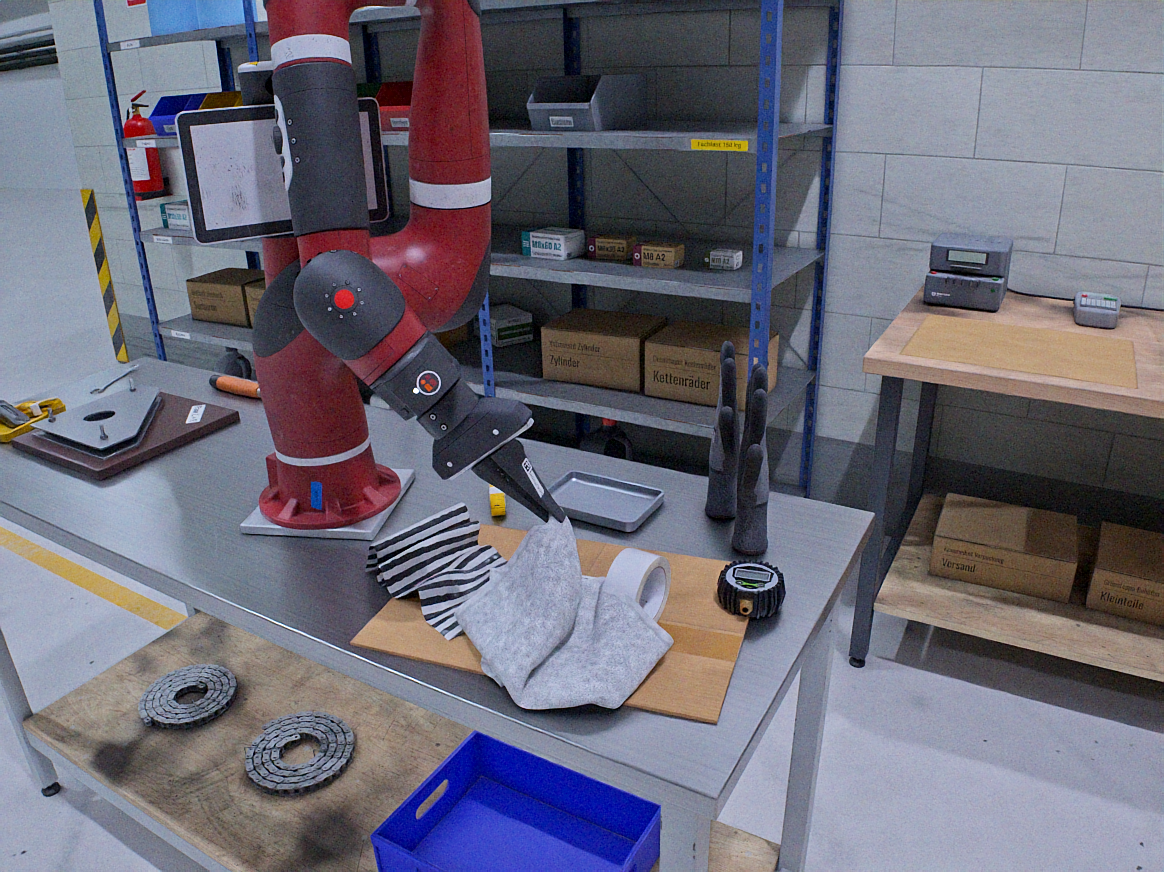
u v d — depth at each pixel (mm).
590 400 2647
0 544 3007
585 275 2466
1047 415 2526
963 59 2302
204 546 1189
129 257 4562
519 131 2486
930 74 2359
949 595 2227
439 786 1653
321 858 1493
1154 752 1938
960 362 1884
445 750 1743
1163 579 2022
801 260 2550
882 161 2512
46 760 1881
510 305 3321
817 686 1303
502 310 3256
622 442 2890
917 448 2684
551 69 2940
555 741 838
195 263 4285
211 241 1063
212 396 1753
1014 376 1797
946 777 1917
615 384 2727
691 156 2804
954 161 2411
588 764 826
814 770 1371
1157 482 2426
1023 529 2274
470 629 956
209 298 3589
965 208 2442
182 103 3397
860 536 1171
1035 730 2037
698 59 2676
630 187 2953
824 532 1184
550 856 1480
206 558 1159
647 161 2887
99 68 4155
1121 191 2219
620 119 2502
